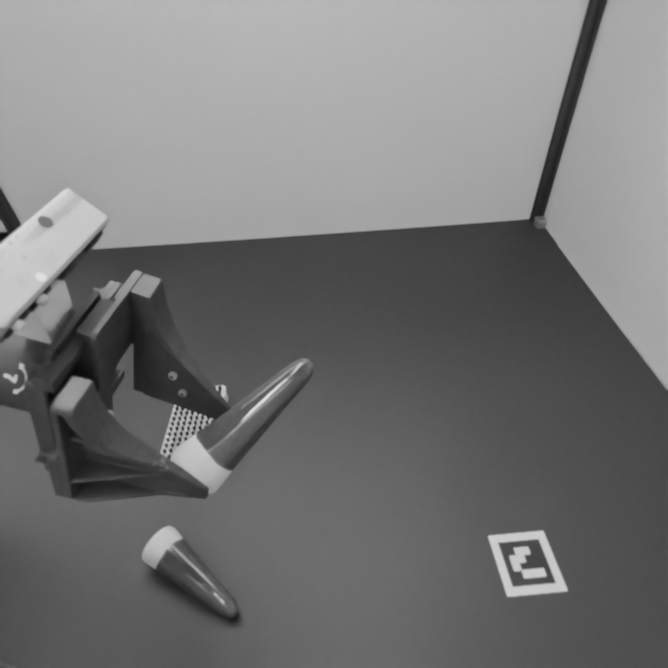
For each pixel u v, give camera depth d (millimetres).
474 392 672
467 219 989
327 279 872
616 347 727
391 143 871
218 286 866
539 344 736
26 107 787
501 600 481
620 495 557
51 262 234
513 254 911
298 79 789
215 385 695
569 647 451
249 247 956
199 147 849
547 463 589
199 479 318
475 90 823
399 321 783
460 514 545
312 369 348
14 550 533
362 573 502
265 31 741
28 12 706
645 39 663
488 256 908
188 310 820
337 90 804
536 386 676
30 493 581
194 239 970
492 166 916
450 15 747
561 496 557
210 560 517
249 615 477
